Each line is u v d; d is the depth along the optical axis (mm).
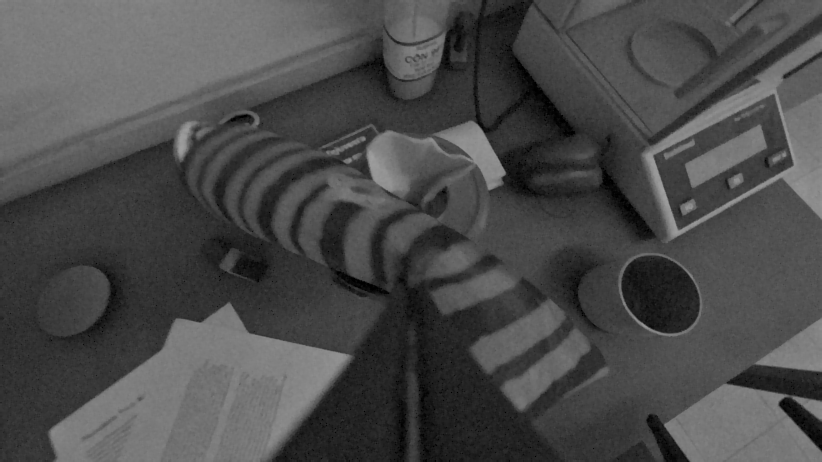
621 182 395
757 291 387
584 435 339
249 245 398
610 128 377
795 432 1026
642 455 787
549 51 408
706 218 375
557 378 121
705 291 387
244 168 163
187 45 375
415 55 384
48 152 410
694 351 366
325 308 376
